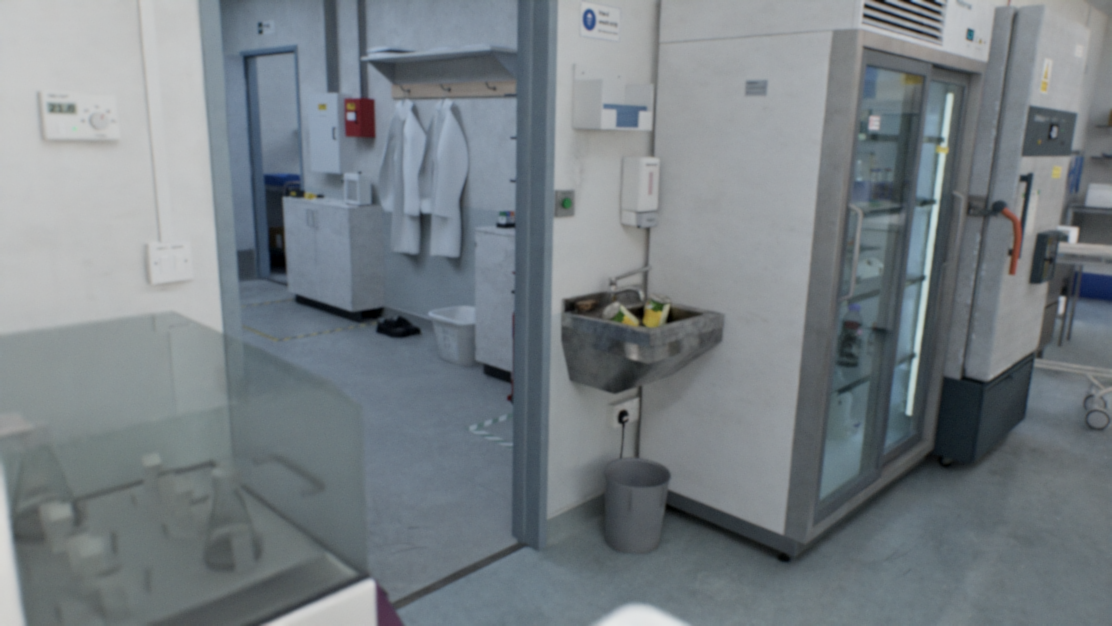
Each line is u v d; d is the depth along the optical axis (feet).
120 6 5.104
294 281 21.074
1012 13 10.063
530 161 8.230
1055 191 11.830
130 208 5.355
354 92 19.464
